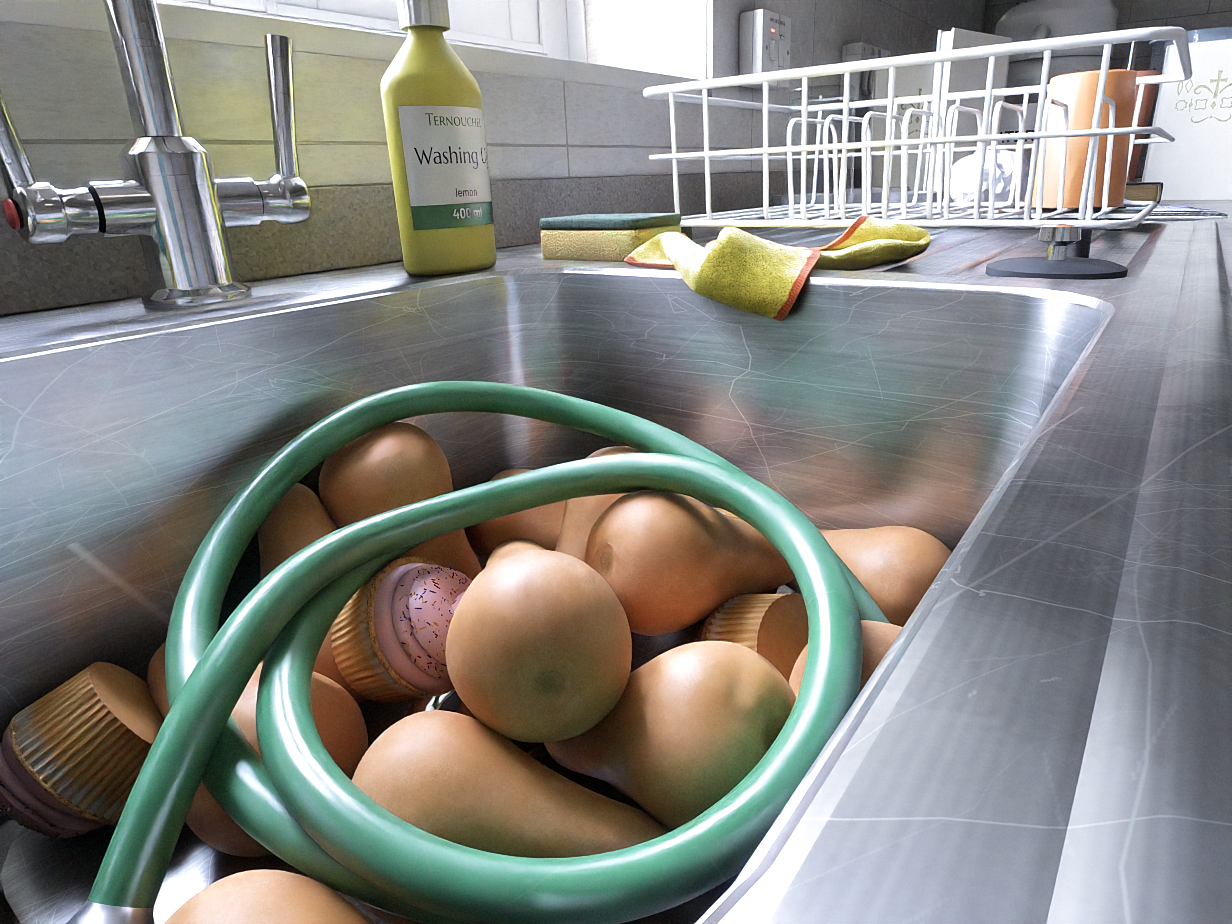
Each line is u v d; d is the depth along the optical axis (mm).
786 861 60
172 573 349
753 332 423
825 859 60
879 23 1322
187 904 188
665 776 238
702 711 240
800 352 409
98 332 323
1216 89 1018
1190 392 171
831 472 416
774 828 67
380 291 422
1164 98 1059
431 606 299
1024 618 91
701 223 594
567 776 313
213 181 383
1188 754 67
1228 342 217
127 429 326
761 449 439
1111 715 73
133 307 396
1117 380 188
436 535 321
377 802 226
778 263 403
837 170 659
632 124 818
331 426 366
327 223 547
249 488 335
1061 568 102
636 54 978
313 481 401
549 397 408
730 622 324
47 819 267
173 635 272
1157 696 74
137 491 332
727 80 538
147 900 203
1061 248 390
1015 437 349
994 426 357
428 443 389
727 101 691
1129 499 121
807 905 56
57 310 387
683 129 897
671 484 320
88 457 315
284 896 190
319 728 270
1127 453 141
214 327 350
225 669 236
